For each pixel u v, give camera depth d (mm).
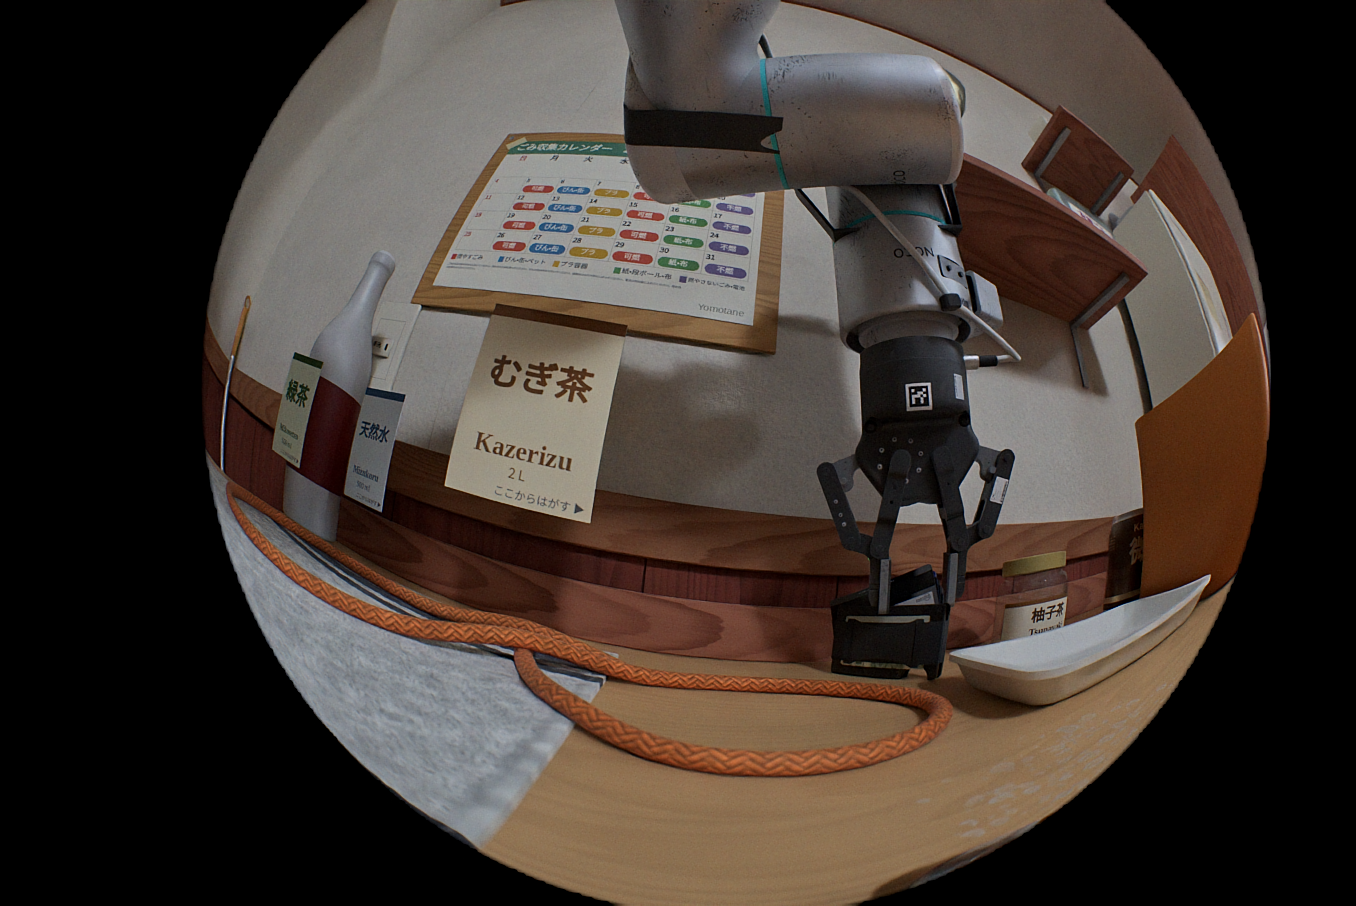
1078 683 99
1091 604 379
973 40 945
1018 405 496
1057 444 485
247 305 339
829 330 489
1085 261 450
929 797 61
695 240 500
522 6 855
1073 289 507
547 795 55
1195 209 592
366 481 215
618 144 552
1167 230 444
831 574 373
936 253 278
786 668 302
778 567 369
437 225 472
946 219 296
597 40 715
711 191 285
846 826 54
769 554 372
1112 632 173
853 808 64
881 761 96
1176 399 193
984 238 471
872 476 287
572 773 74
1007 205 414
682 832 52
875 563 274
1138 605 171
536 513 354
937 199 297
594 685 168
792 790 81
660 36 196
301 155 373
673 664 280
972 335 328
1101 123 993
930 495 272
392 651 100
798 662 334
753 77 230
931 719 116
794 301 496
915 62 209
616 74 649
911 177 257
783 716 165
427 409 385
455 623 149
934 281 266
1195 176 512
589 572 352
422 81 633
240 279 281
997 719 113
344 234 446
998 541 404
